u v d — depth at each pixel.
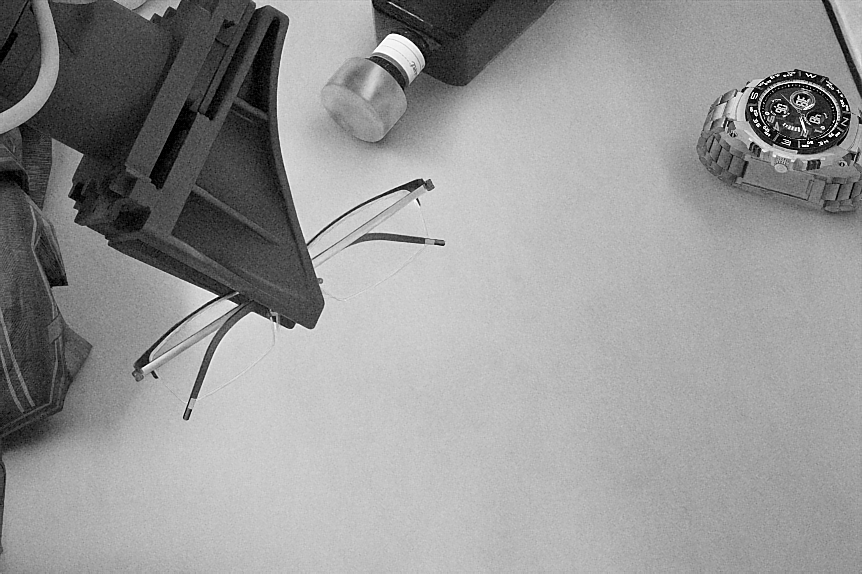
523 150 1.081
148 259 0.825
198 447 0.977
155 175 0.800
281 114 1.095
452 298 1.027
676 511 0.958
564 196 1.064
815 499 0.961
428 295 1.028
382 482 0.966
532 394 0.994
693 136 1.087
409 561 0.943
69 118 0.778
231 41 0.795
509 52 1.120
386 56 1.073
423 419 0.986
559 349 1.009
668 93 1.104
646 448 0.977
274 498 0.961
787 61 1.117
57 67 0.682
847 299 1.027
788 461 0.973
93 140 0.785
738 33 1.128
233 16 0.784
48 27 0.706
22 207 0.953
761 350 1.009
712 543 0.948
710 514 0.957
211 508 0.958
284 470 0.970
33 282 0.946
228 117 0.802
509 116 1.094
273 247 0.811
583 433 0.982
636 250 1.044
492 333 1.015
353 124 1.077
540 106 1.098
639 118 1.094
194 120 0.779
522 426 0.984
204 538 0.949
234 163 0.803
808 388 0.997
